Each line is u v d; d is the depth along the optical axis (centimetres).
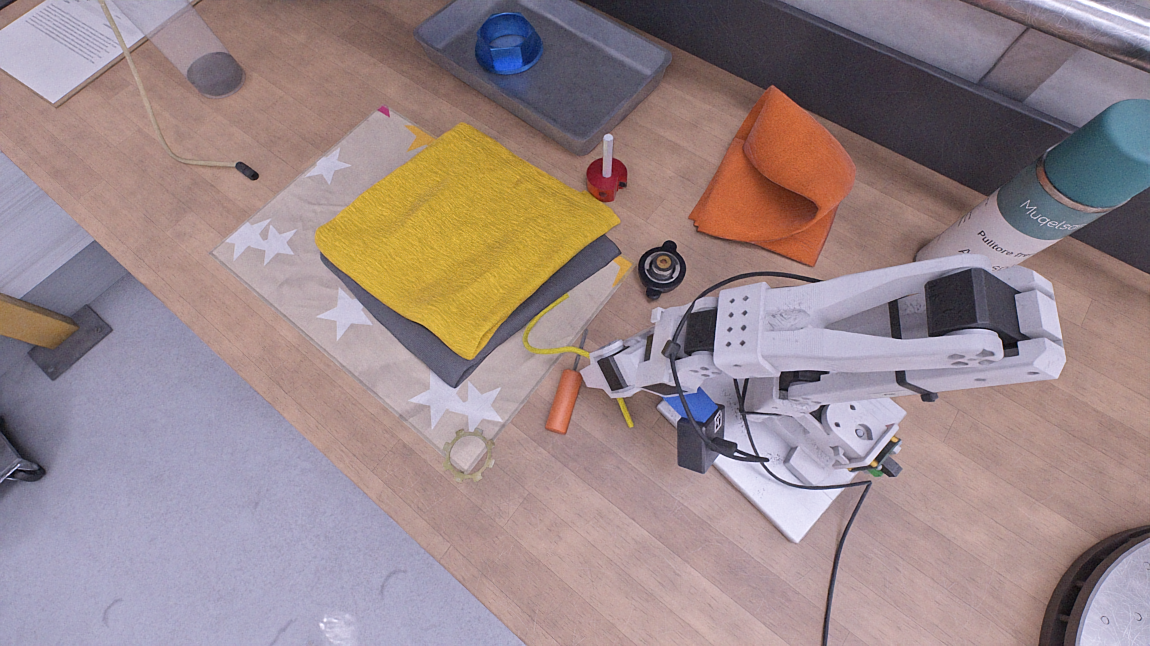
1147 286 48.7
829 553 40.7
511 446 44.9
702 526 41.8
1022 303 21.2
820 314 26.2
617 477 43.6
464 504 43.2
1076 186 34.0
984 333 20.3
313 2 69.6
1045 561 39.9
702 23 58.5
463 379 47.1
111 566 125.4
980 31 44.5
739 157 54.7
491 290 48.6
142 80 64.8
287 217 55.5
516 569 41.0
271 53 65.9
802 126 49.0
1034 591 39.1
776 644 38.4
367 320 50.2
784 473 42.0
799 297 26.5
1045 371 20.6
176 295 52.2
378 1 69.2
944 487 42.3
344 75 63.9
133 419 140.1
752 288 28.0
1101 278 49.2
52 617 121.4
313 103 62.2
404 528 42.6
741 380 45.2
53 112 63.2
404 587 121.2
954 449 43.5
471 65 63.3
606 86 61.1
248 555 125.3
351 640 117.3
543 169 56.9
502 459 44.5
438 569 122.5
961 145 50.8
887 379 25.8
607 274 51.3
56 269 142.6
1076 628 35.7
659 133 58.3
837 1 50.0
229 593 122.1
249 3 70.0
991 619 38.5
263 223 55.3
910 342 21.9
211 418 139.4
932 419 44.5
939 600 39.1
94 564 125.8
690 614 39.4
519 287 48.3
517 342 48.7
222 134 60.7
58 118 62.7
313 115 61.4
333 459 45.0
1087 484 42.0
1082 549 40.1
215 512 129.6
